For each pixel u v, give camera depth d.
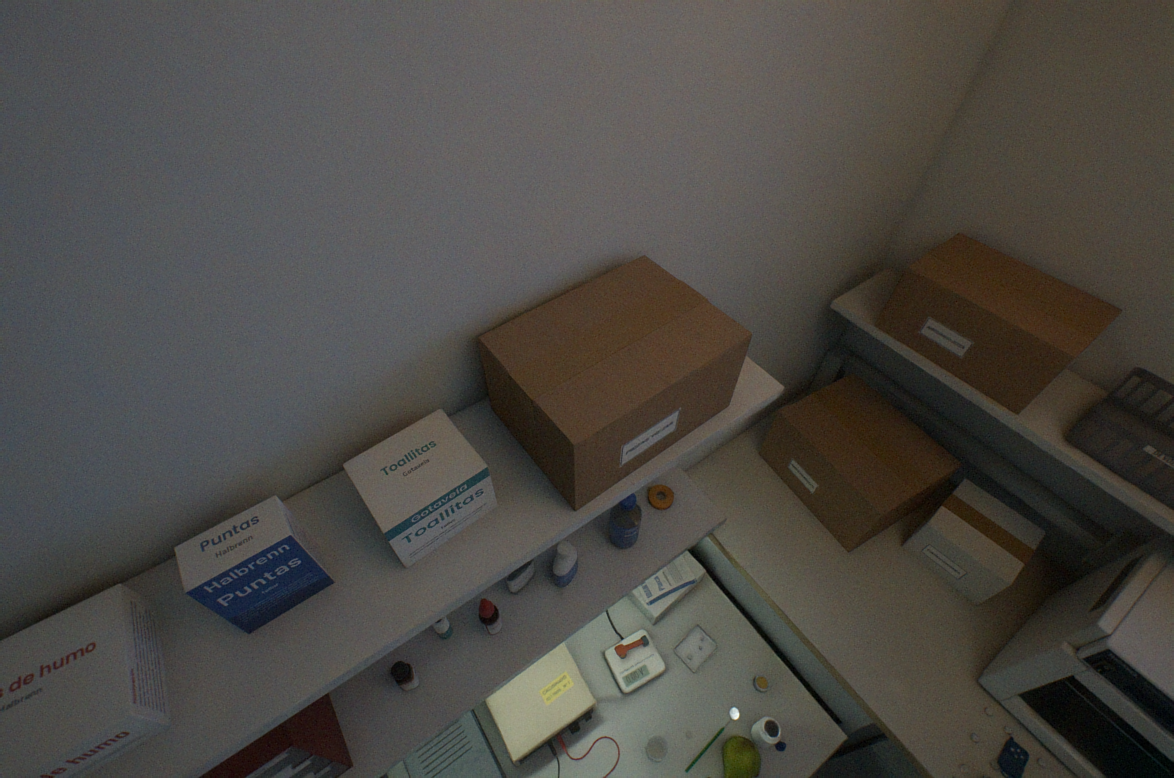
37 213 0.369
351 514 0.643
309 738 0.697
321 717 0.781
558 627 0.933
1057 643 0.946
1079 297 0.994
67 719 0.458
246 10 0.366
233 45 0.373
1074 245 1.003
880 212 1.158
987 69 0.996
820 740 1.187
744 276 0.991
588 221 0.675
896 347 1.151
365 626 0.560
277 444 0.613
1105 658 0.872
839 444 1.287
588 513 0.640
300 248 0.488
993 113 1.017
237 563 0.483
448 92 0.477
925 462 1.252
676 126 0.660
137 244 0.414
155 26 0.345
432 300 0.611
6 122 0.334
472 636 0.925
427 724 0.843
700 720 1.214
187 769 0.483
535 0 0.471
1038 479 1.248
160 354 0.476
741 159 0.772
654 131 0.644
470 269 0.615
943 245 1.101
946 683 1.132
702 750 1.166
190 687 0.526
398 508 0.549
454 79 0.473
